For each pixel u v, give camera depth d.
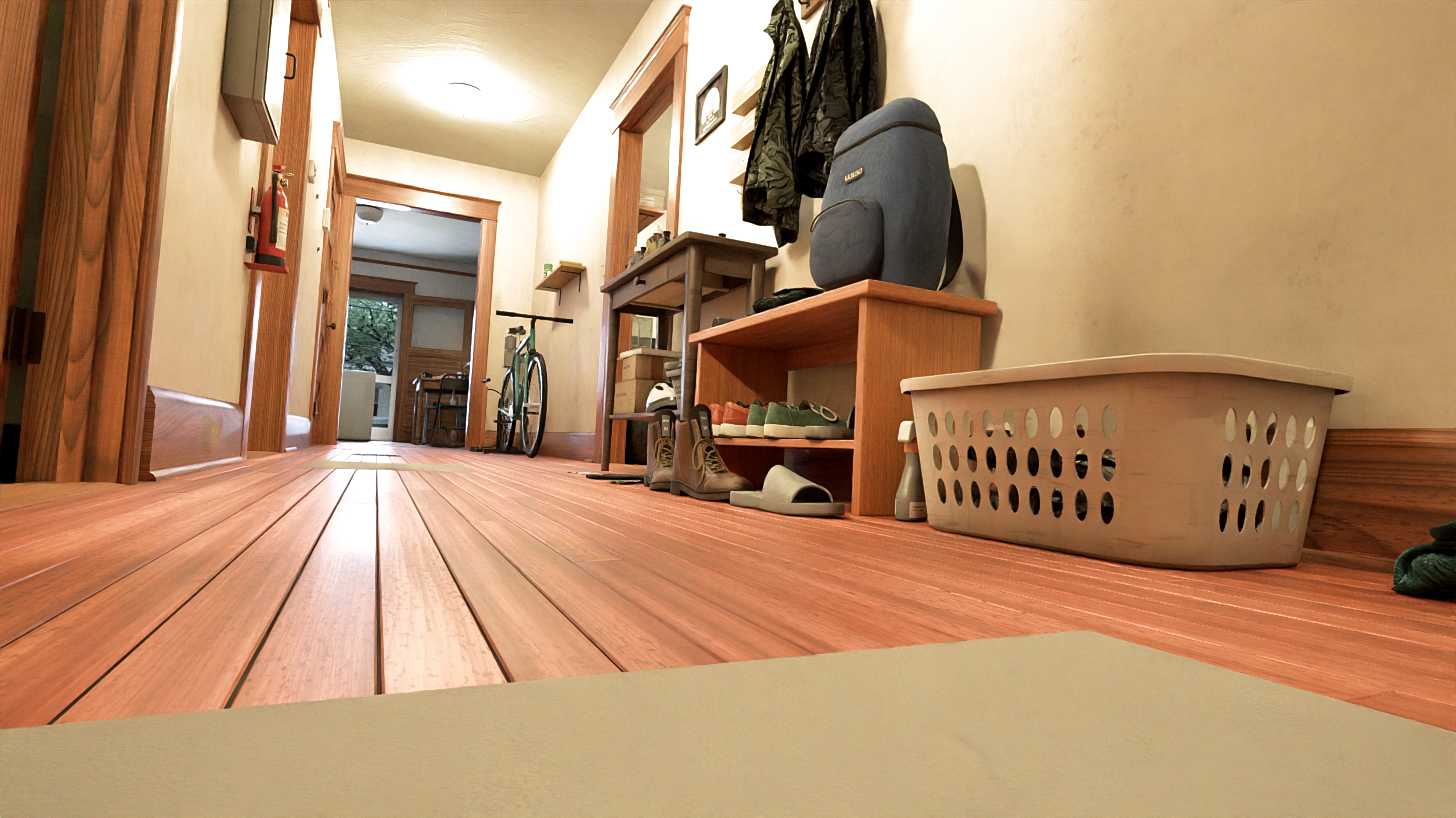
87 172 1.279
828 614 0.529
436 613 0.475
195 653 0.368
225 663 0.355
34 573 0.538
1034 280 1.494
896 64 1.965
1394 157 0.969
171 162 1.461
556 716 0.305
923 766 0.273
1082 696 0.366
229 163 1.967
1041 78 1.515
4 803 0.215
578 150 5.361
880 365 1.449
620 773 0.255
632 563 0.715
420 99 5.274
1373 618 0.617
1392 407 0.952
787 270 2.423
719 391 2.194
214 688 0.320
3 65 1.198
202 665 0.350
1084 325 1.380
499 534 0.883
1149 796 0.257
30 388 1.248
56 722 0.277
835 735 0.299
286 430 3.512
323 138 4.355
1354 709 0.366
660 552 0.799
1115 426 1.265
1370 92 0.998
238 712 0.292
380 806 0.224
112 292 1.297
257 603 0.479
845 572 0.724
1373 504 0.949
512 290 6.570
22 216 1.217
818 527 1.157
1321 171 1.044
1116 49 1.359
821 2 2.331
